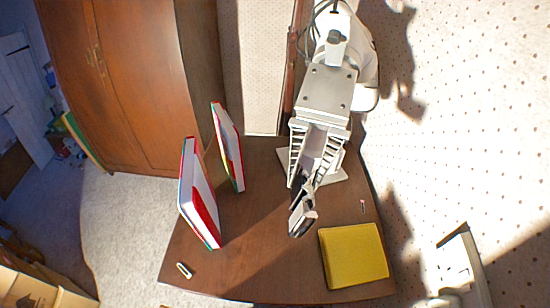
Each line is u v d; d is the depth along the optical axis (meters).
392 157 0.436
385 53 0.442
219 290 0.314
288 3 0.971
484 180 0.157
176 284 0.311
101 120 0.973
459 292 0.132
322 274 0.343
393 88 0.423
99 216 1.089
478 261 0.131
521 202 0.086
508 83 0.101
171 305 0.747
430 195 0.283
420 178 0.319
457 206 0.209
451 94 0.226
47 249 0.710
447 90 0.234
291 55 0.713
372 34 0.502
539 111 0.061
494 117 0.137
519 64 0.075
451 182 0.230
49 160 1.486
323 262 0.359
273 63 1.277
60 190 1.192
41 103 1.231
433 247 0.246
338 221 0.439
